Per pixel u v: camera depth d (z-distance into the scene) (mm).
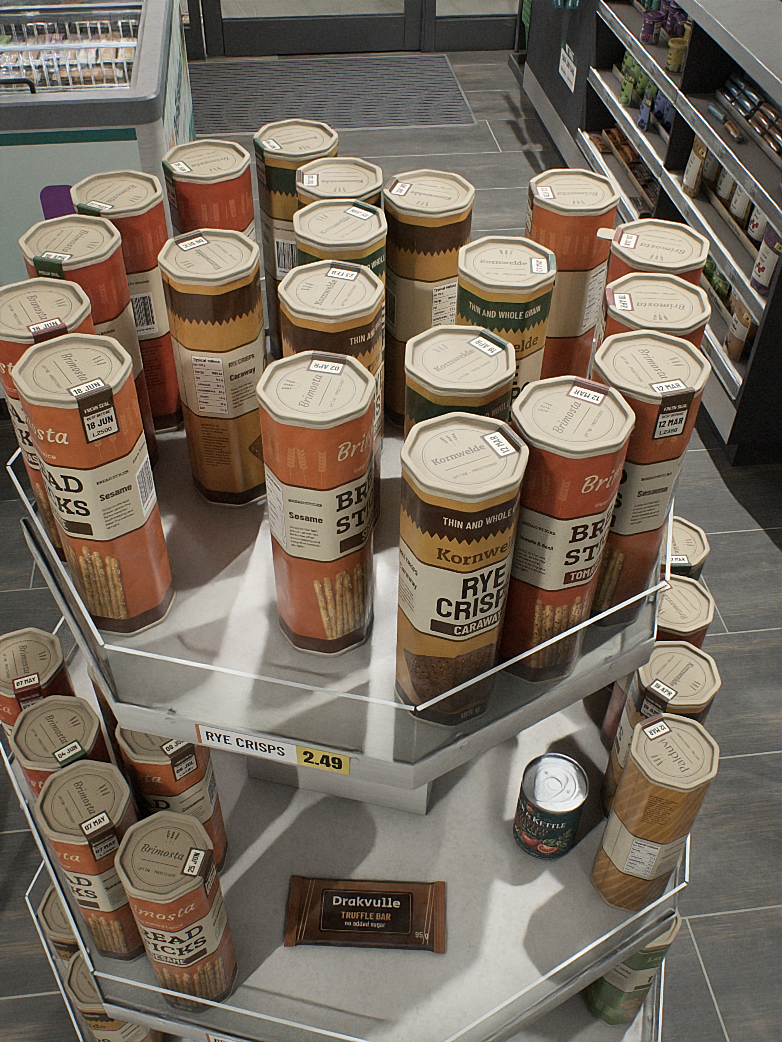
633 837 949
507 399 702
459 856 1082
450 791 1138
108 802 861
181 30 3145
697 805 912
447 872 1068
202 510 931
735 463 2632
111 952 984
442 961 1001
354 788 1109
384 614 844
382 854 1082
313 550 730
